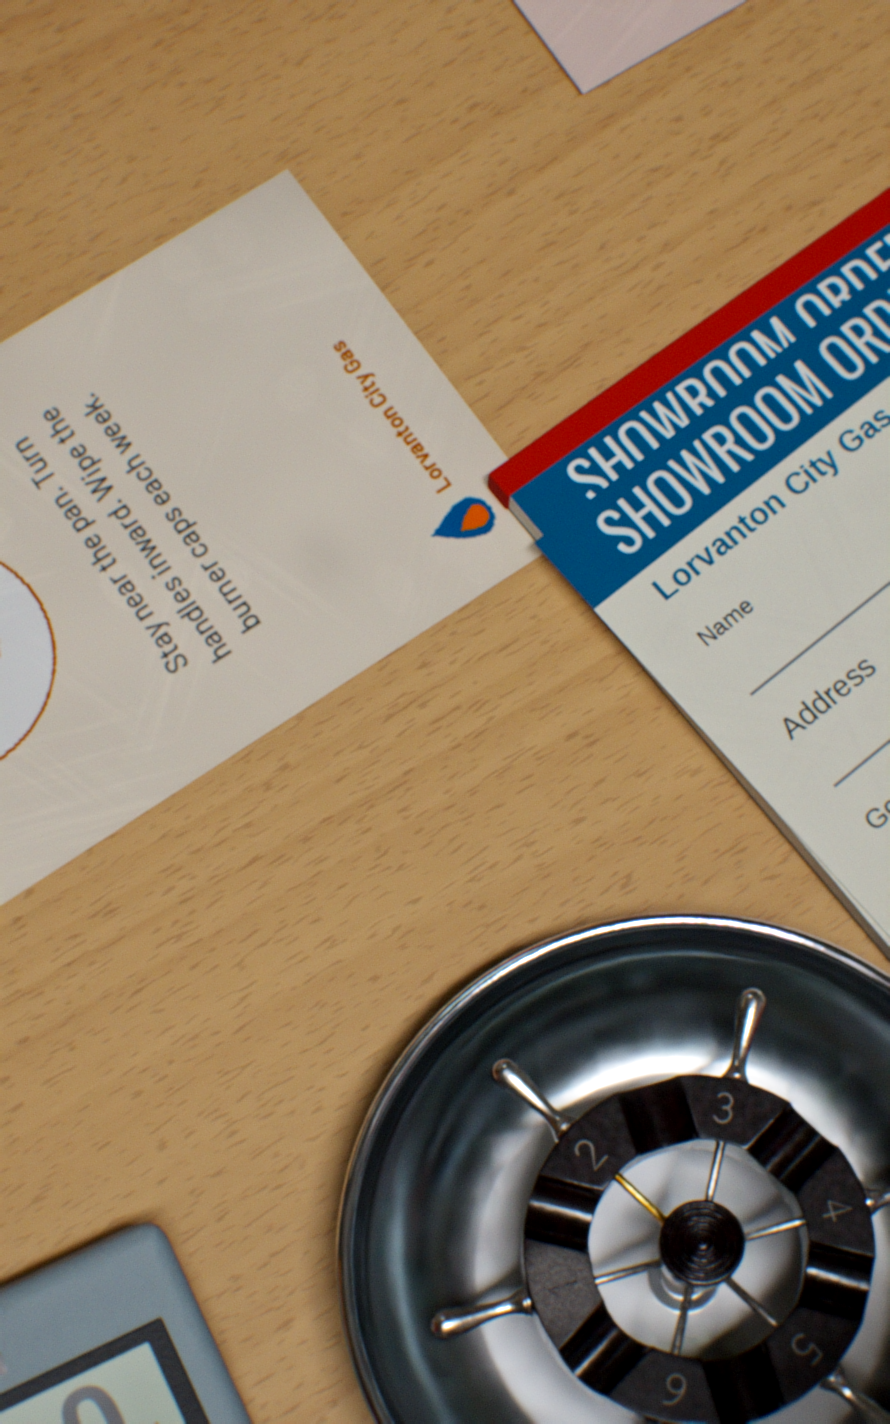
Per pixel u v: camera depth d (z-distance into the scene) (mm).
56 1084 629
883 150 696
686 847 646
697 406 668
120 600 659
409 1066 605
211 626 658
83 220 687
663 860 645
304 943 639
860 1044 622
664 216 690
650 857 646
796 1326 581
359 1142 601
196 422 672
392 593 661
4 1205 622
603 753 652
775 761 643
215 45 701
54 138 693
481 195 691
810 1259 588
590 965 621
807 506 660
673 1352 584
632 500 660
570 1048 627
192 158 692
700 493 661
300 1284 618
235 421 672
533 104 698
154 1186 623
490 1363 611
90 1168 624
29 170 691
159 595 660
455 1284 614
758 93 699
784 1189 593
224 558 663
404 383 676
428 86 698
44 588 660
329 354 677
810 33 704
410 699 655
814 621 652
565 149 694
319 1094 630
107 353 677
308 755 651
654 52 699
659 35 700
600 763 652
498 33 703
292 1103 629
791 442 665
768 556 657
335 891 642
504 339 680
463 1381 607
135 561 662
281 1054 632
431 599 661
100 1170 624
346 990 636
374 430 672
